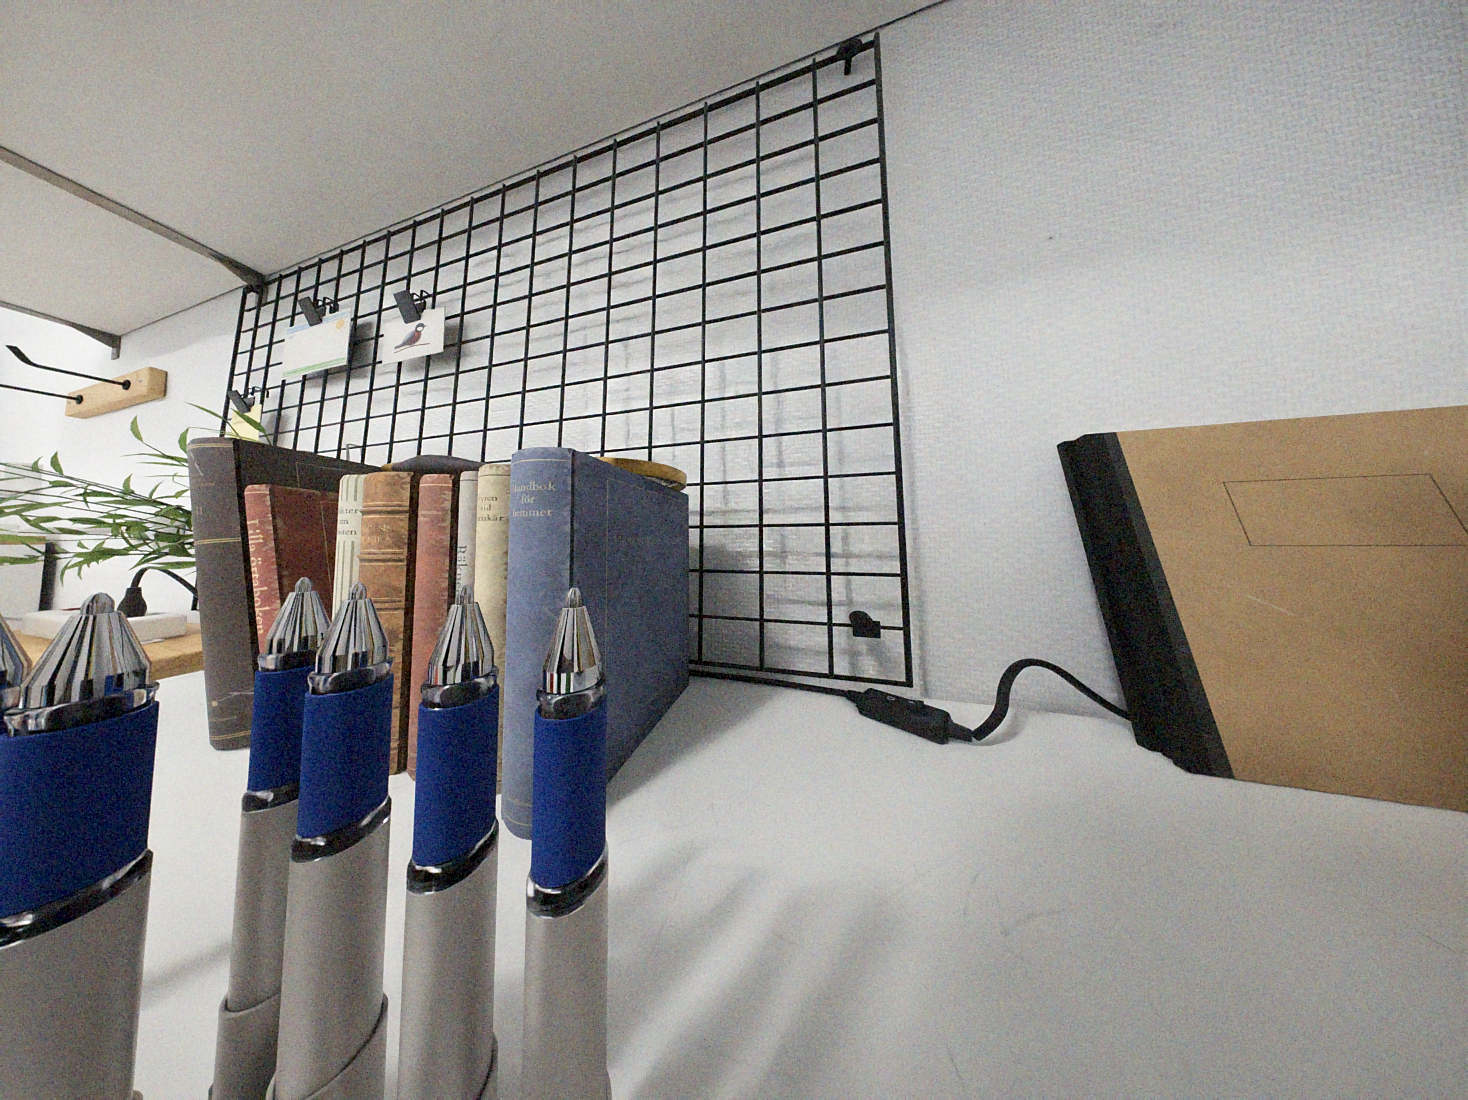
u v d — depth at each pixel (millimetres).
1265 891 98
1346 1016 72
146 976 80
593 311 311
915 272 248
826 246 268
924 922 90
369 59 279
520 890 99
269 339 467
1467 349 171
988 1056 67
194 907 95
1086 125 223
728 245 292
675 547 221
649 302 312
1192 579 165
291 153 346
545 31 265
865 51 267
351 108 311
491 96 303
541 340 347
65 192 384
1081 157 222
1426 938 86
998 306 232
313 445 451
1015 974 79
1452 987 77
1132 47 218
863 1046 68
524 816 115
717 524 282
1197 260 203
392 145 340
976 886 99
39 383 767
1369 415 166
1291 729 142
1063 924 89
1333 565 153
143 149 342
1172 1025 71
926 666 233
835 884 100
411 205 400
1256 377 193
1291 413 188
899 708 184
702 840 115
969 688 225
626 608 159
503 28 263
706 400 268
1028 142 232
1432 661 137
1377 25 186
